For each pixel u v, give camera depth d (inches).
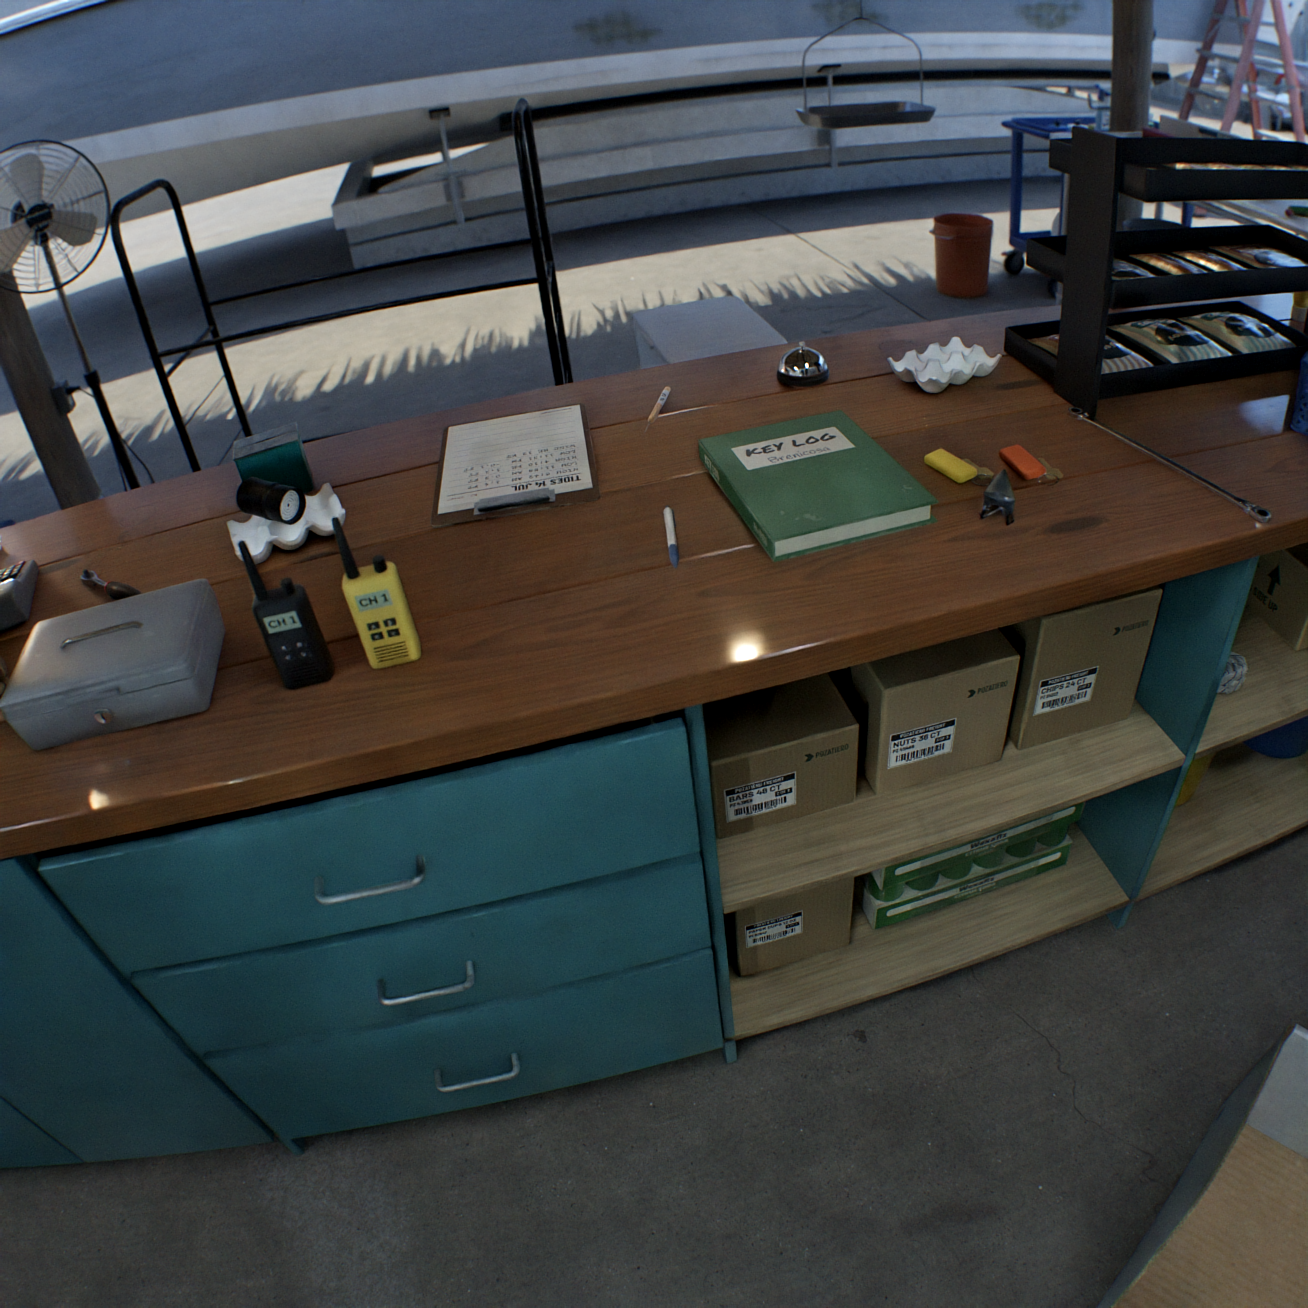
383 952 43.55
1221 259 51.33
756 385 58.45
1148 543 40.98
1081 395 51.39
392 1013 46.79
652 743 39.32
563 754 38.69
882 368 58.94
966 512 44.51
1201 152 49.42
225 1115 50.04
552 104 203.99
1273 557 58.43
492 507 48.50
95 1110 47.42
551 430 55.84
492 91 186.19
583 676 37.88
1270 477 44.62
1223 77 250.01
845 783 51.93
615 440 54.27
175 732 37.61
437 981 45.86
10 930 37.19
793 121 218.10
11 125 161.11
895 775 52.60
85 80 159.20
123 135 170.41
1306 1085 44.21
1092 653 50.86
